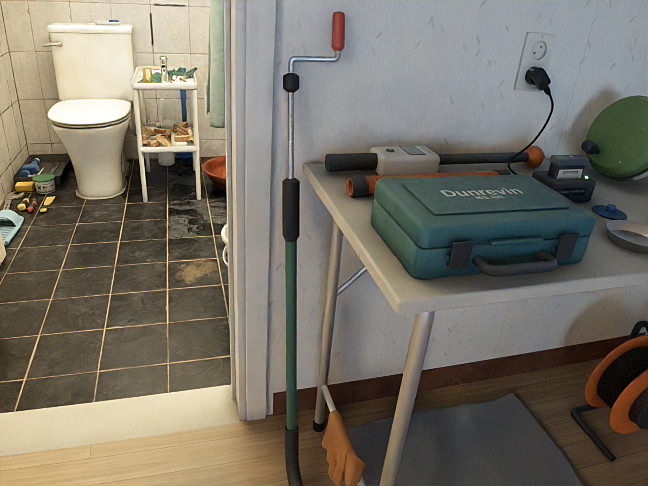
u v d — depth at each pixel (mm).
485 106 1042
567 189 870
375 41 911
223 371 1443
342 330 1238
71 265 1877
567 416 1378
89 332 1545
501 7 944
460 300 592
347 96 948
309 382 1295
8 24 2443
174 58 2752
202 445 1208
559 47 1021
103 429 1214
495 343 1430
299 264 1106
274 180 991
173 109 2885
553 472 1194
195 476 1130
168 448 1191
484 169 1016
